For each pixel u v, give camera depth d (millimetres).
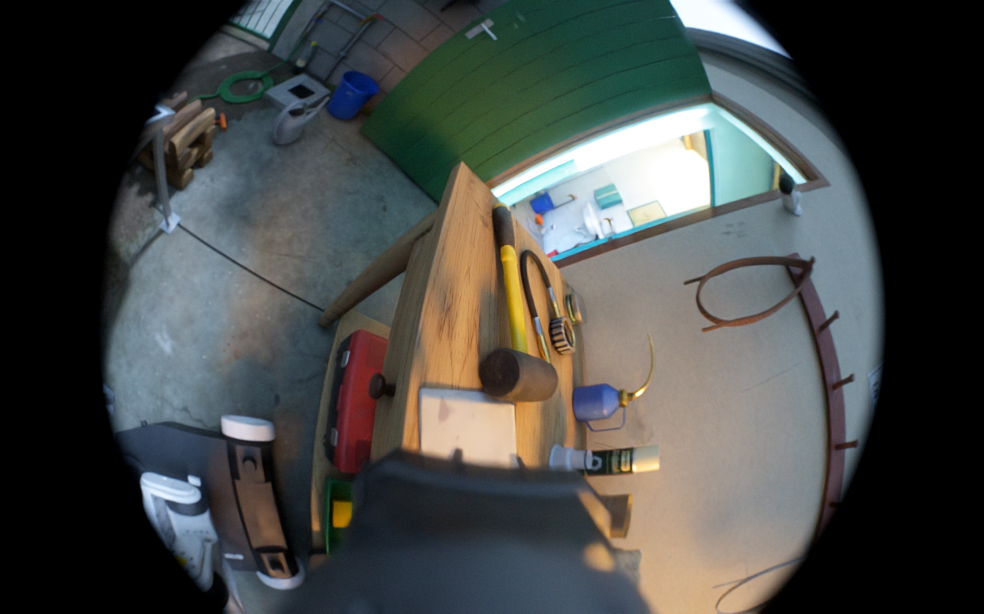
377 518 50
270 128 629
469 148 1245
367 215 1131
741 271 411
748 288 388
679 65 501
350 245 1024
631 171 2680
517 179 1457
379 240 1172
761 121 332
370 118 1061
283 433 596
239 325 550
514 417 302
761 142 423
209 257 452
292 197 779
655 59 540
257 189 625
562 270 817
